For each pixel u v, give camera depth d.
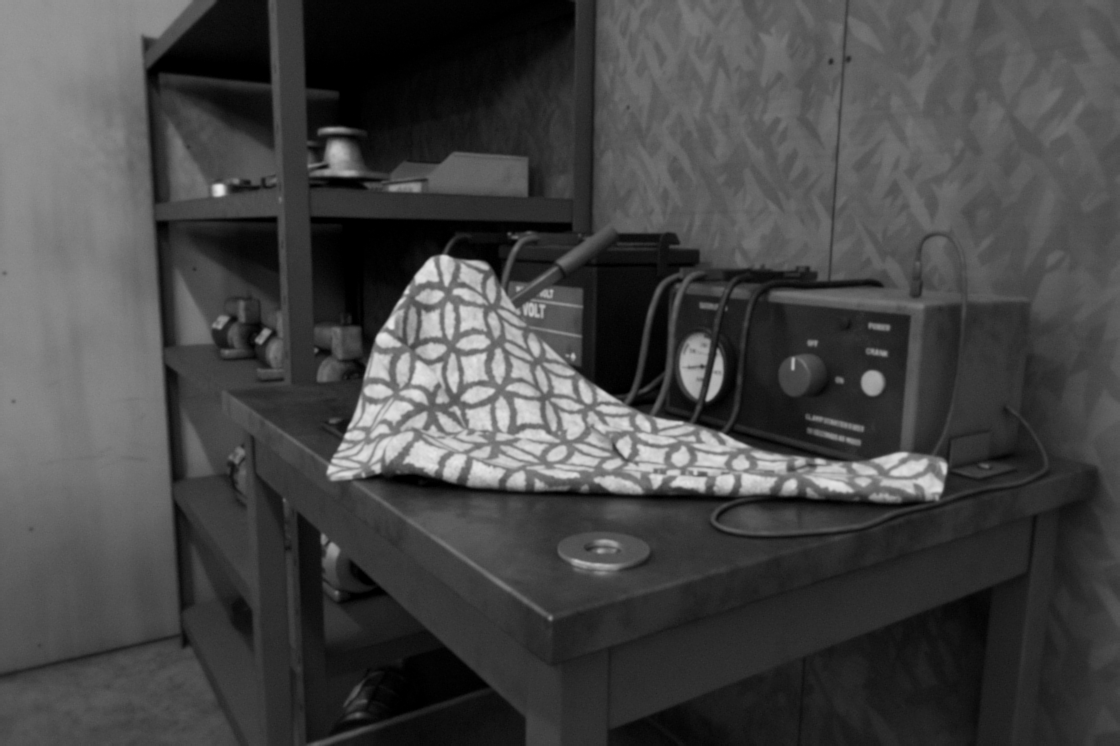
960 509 0.669
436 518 0.616
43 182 1.951
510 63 1.598
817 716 1.103
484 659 0.584
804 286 0.866
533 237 1.015
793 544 0.574
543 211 1.370
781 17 1.059
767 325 0.845
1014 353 0.791
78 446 2.069
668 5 1.227
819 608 0.628
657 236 1.184
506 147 1.635
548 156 1.517
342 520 0.811
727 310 0.890
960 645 0.926
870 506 0.658
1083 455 0.804
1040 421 0.835
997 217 0.854
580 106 1.376
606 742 0.525
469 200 1.295
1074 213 0.794
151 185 2.021
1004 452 0.807
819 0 1.010
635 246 1.127
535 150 1.551
